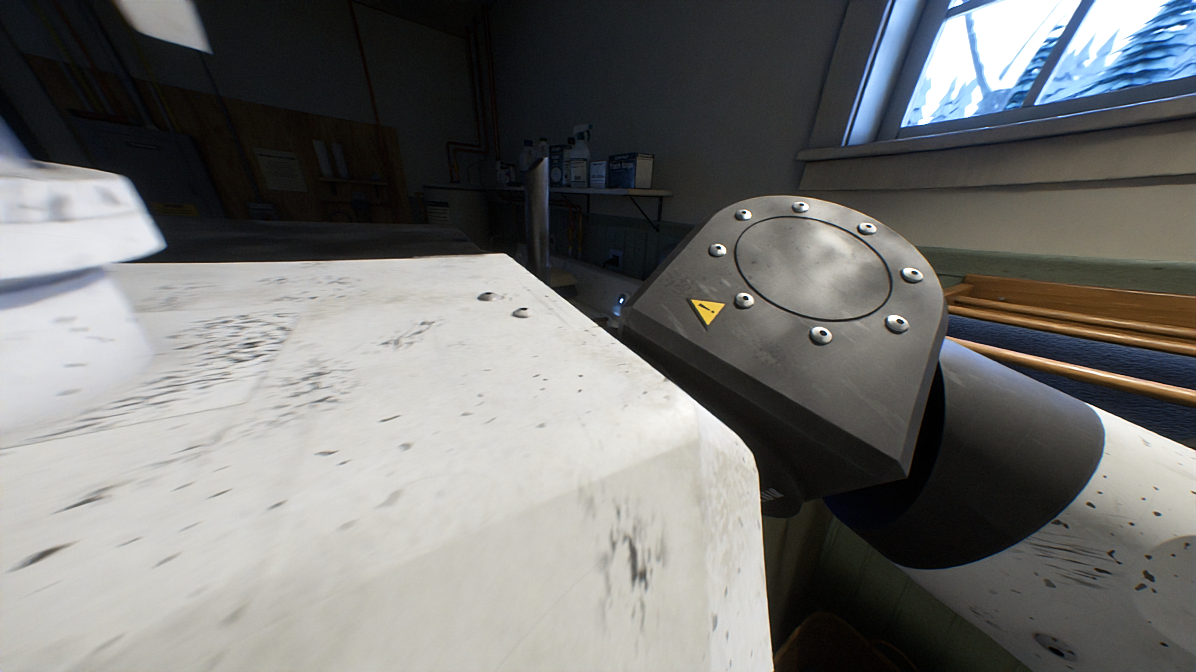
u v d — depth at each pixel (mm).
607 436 53
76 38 2193
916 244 843
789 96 1011
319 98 2704
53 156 2273
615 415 57
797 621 1265
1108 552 106
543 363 71
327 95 2721
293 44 2573
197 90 2428
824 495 124
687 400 63
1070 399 127
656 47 1373
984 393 123
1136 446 116
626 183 1391
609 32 1577
